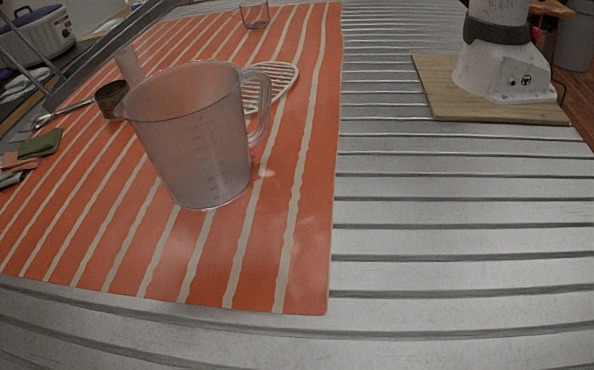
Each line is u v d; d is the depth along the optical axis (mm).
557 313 305
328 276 383
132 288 397
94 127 705
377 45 827
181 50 971
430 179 472
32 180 596
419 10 1029
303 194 479
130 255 435
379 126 573
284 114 630
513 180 450
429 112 590
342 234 423
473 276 356
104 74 943
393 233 415
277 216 456
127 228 471
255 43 921
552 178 453
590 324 294
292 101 661
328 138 563
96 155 621
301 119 612
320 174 504
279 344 333
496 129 537
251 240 432
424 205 440
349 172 502
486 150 502
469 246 385
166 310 373
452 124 558
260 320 354
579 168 449
